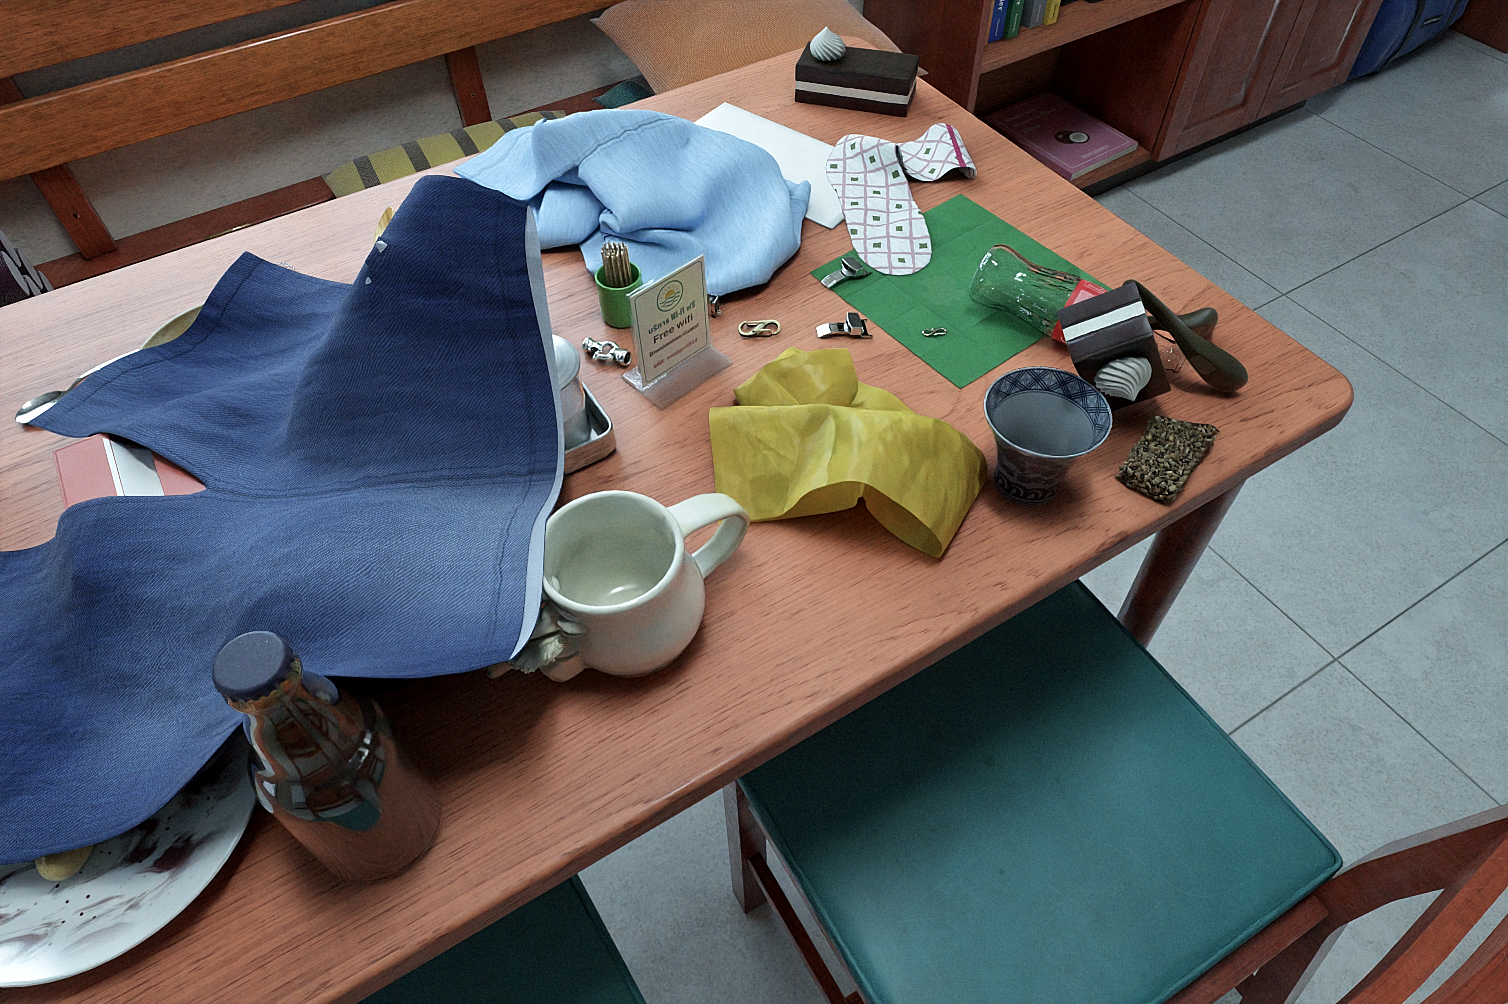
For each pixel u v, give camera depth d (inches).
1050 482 26.72
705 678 24.48
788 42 53.95
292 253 35.52
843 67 39.90
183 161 56.21
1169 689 36.95
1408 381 71.76
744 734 23.52
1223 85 81.65
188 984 20.27
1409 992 22.56
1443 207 84.76
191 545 23.93
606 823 22.23
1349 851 50.70
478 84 60.98
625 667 23.17
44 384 31.48
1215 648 58.24
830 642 25.06
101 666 23.10
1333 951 47.72
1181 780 34.47
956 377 30.91
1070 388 26.99
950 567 26.44
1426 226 83.16
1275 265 80.28
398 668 19.94
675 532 22.71
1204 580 61.25
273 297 32.37
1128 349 25.55
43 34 47.36
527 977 30.99
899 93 39.74
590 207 35.05
